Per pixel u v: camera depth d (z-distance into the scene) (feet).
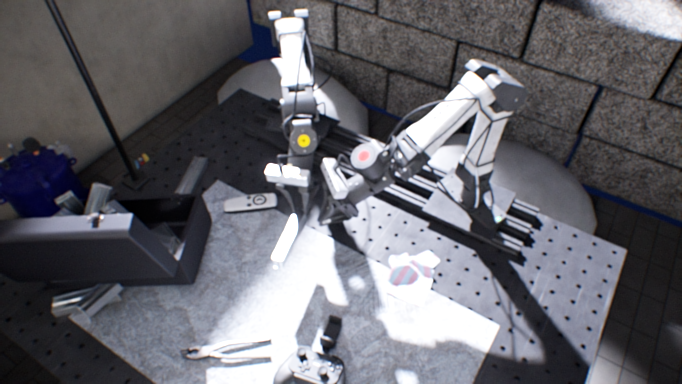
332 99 8.767
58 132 8.201
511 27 7.397
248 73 9.220
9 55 7.038
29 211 7.146
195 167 4.769
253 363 3.546
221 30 10.548
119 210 4.031
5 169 7.133
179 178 4.771
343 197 3.260
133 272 3.356
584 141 8.004
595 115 7.627
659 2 6.918
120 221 2.910
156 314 3.808
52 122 8.035
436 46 8.341
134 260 3.178
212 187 4.686
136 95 9.291
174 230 4.244
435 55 8.470
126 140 9.435
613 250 4.180
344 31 9.210
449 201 4.398
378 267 4.080
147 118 9.758
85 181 8.727
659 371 6.411
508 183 7.232
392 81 9.266
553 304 3.847
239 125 5.285
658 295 7.149
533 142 8.537
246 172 4.819
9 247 3.012
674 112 6.957
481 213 4.262
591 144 7.969
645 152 7.582
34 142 7.179
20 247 3.011
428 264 3.984
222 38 10.675
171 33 9.409
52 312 3.747
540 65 7.509
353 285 3.968
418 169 3.415
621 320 6.892
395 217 4.433
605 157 7.987
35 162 7.176
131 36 8.666
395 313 3.801
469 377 3.469
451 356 3.571
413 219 4.417
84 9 7.722
